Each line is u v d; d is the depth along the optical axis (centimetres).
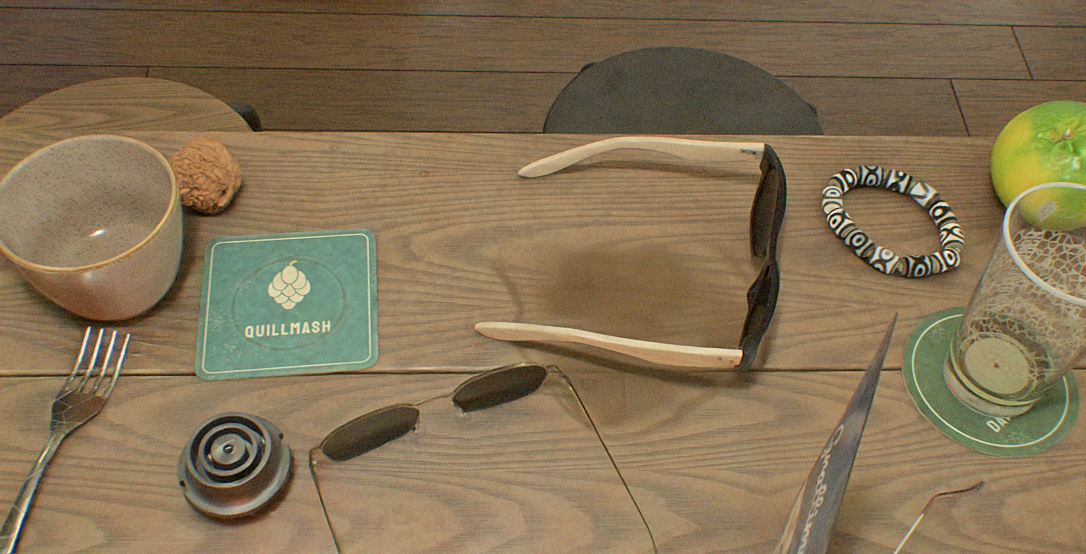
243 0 186.6
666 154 67.8
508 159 66.9
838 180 65.6
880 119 177.5
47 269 51.9
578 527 53.1
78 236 59.9
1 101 170.1
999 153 63.9
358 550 51.8
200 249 61.7
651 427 56.4
